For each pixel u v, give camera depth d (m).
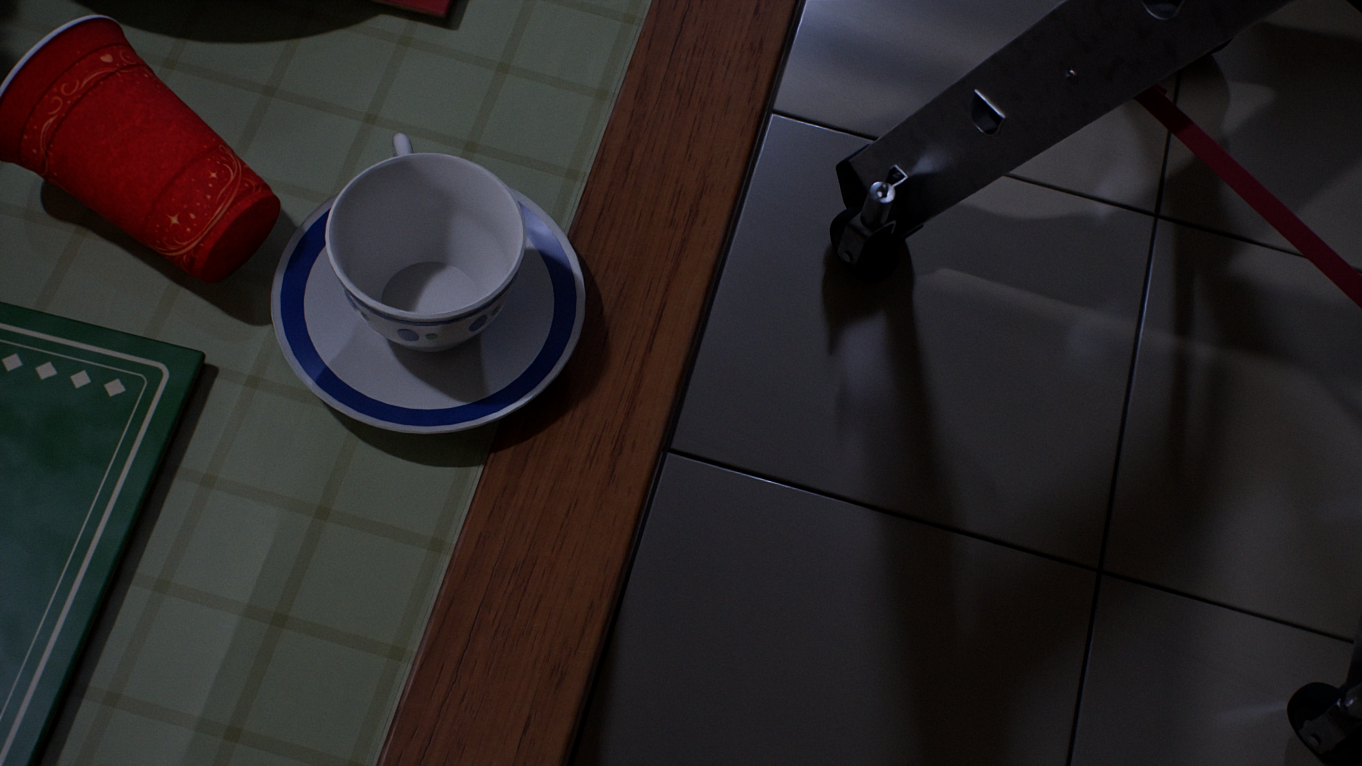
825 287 1.709
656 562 1.555
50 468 0.732
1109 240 1.769
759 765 1.478
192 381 0.759
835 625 1.544
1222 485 1.650
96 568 0.714
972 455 1.638
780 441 1.625
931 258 1.738
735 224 1.736
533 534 0.746
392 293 0.782
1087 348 1.706
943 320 1.705
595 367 0.787
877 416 1.647
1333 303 1.761
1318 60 1.910
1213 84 1.879
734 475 1.603
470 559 0.737
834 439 1.631
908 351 1.684
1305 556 1.623
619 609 1.534
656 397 0.783
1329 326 1.747
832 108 1.813
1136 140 1.833
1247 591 1.600
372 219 0.764
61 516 0.723
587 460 0.764
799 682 1.516
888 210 1.621
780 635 1.535
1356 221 1.812
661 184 0.837
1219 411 1.688
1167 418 1.678
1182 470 1.653
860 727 1.503
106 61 0.756
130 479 0.734
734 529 1.578
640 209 0.829
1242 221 1.797
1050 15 1.346
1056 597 1.578
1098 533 1.613
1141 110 1.852
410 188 0.764
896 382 1.667
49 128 0.747
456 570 0.734
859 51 1.852
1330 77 1.901
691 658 1.517
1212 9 1.209
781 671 1.519
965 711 1.519
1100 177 1.805
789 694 1.510
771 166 1.771
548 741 0.704
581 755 1.467
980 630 1.556
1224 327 1.734
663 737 1.481
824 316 1.694
